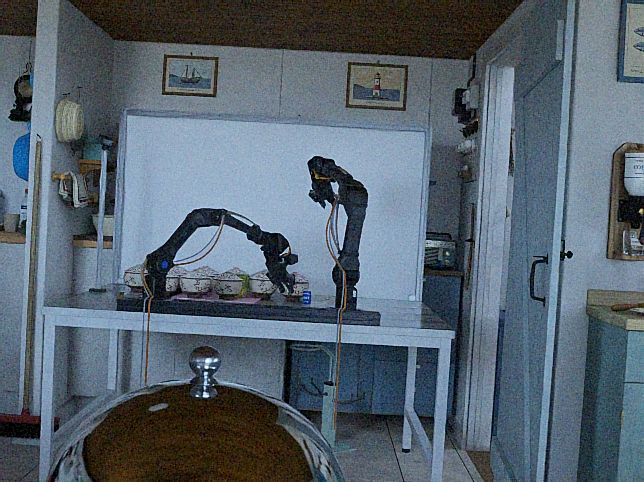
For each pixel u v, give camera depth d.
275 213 4.019
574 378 2.647
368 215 4.019
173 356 4.156
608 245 2.617
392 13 3.725
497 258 4.075
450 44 4.308
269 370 4.156
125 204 4.017
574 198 2.630
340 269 3.022
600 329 2.520
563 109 2.279
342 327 2.999
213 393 1.220
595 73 2.618
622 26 2.593
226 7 3.789
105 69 4.550
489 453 4.070
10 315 4.152
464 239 4.515
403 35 4.163
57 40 3.718
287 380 4.756
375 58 4.699
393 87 4.694
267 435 1.164
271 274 3.455
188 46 4.701
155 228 4.021
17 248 4.142
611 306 2.477
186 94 4.688
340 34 4.228
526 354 2.566
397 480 3.573
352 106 4.687
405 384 4.405
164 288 3.048
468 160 4.400
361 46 4.495
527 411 2.482
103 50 4.482
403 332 3.000
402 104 4.696
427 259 4.558
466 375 4.095
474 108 4.194
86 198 4.030
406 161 4.011
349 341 3.011
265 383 4.158
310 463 1.178
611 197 2.613
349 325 2.999
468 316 4.135
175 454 1.104
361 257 4.025
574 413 2.651
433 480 3.026
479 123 4.137
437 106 4.707
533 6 3.126
